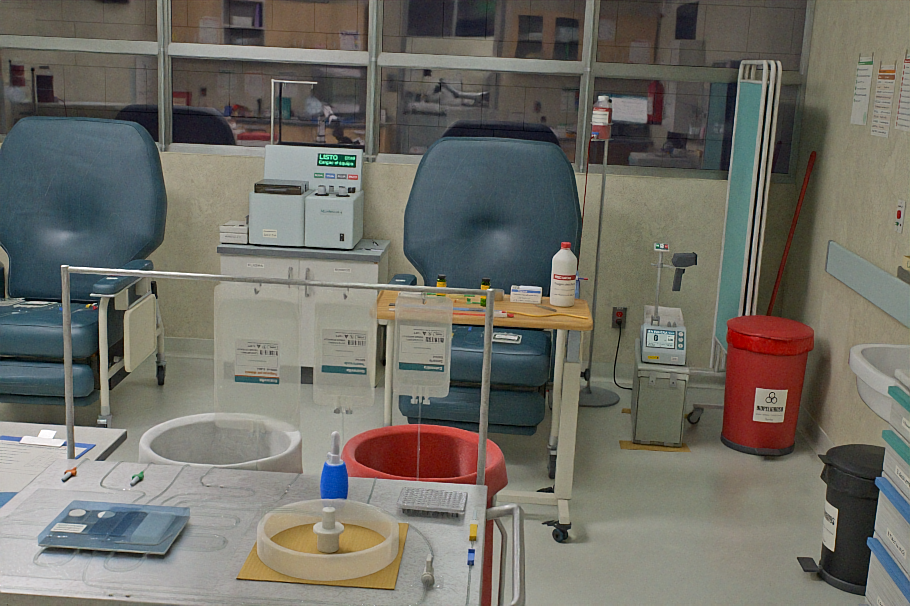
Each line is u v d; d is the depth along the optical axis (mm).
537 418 4444
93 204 5072
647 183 5685
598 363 5901
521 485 4416
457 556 1859
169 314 5981
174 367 5801
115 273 2152
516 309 3900
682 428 4902
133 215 5060
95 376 5010
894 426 2760
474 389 4467
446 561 1839
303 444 4761
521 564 1841
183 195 5836
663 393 4877
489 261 4971
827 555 3688
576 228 4957
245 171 5790
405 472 2671
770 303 5472
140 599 1667
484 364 2148
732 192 5492
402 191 5766
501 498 4046
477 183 4985
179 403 5226
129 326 4599
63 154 5065
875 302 4271
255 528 1931
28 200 5062
